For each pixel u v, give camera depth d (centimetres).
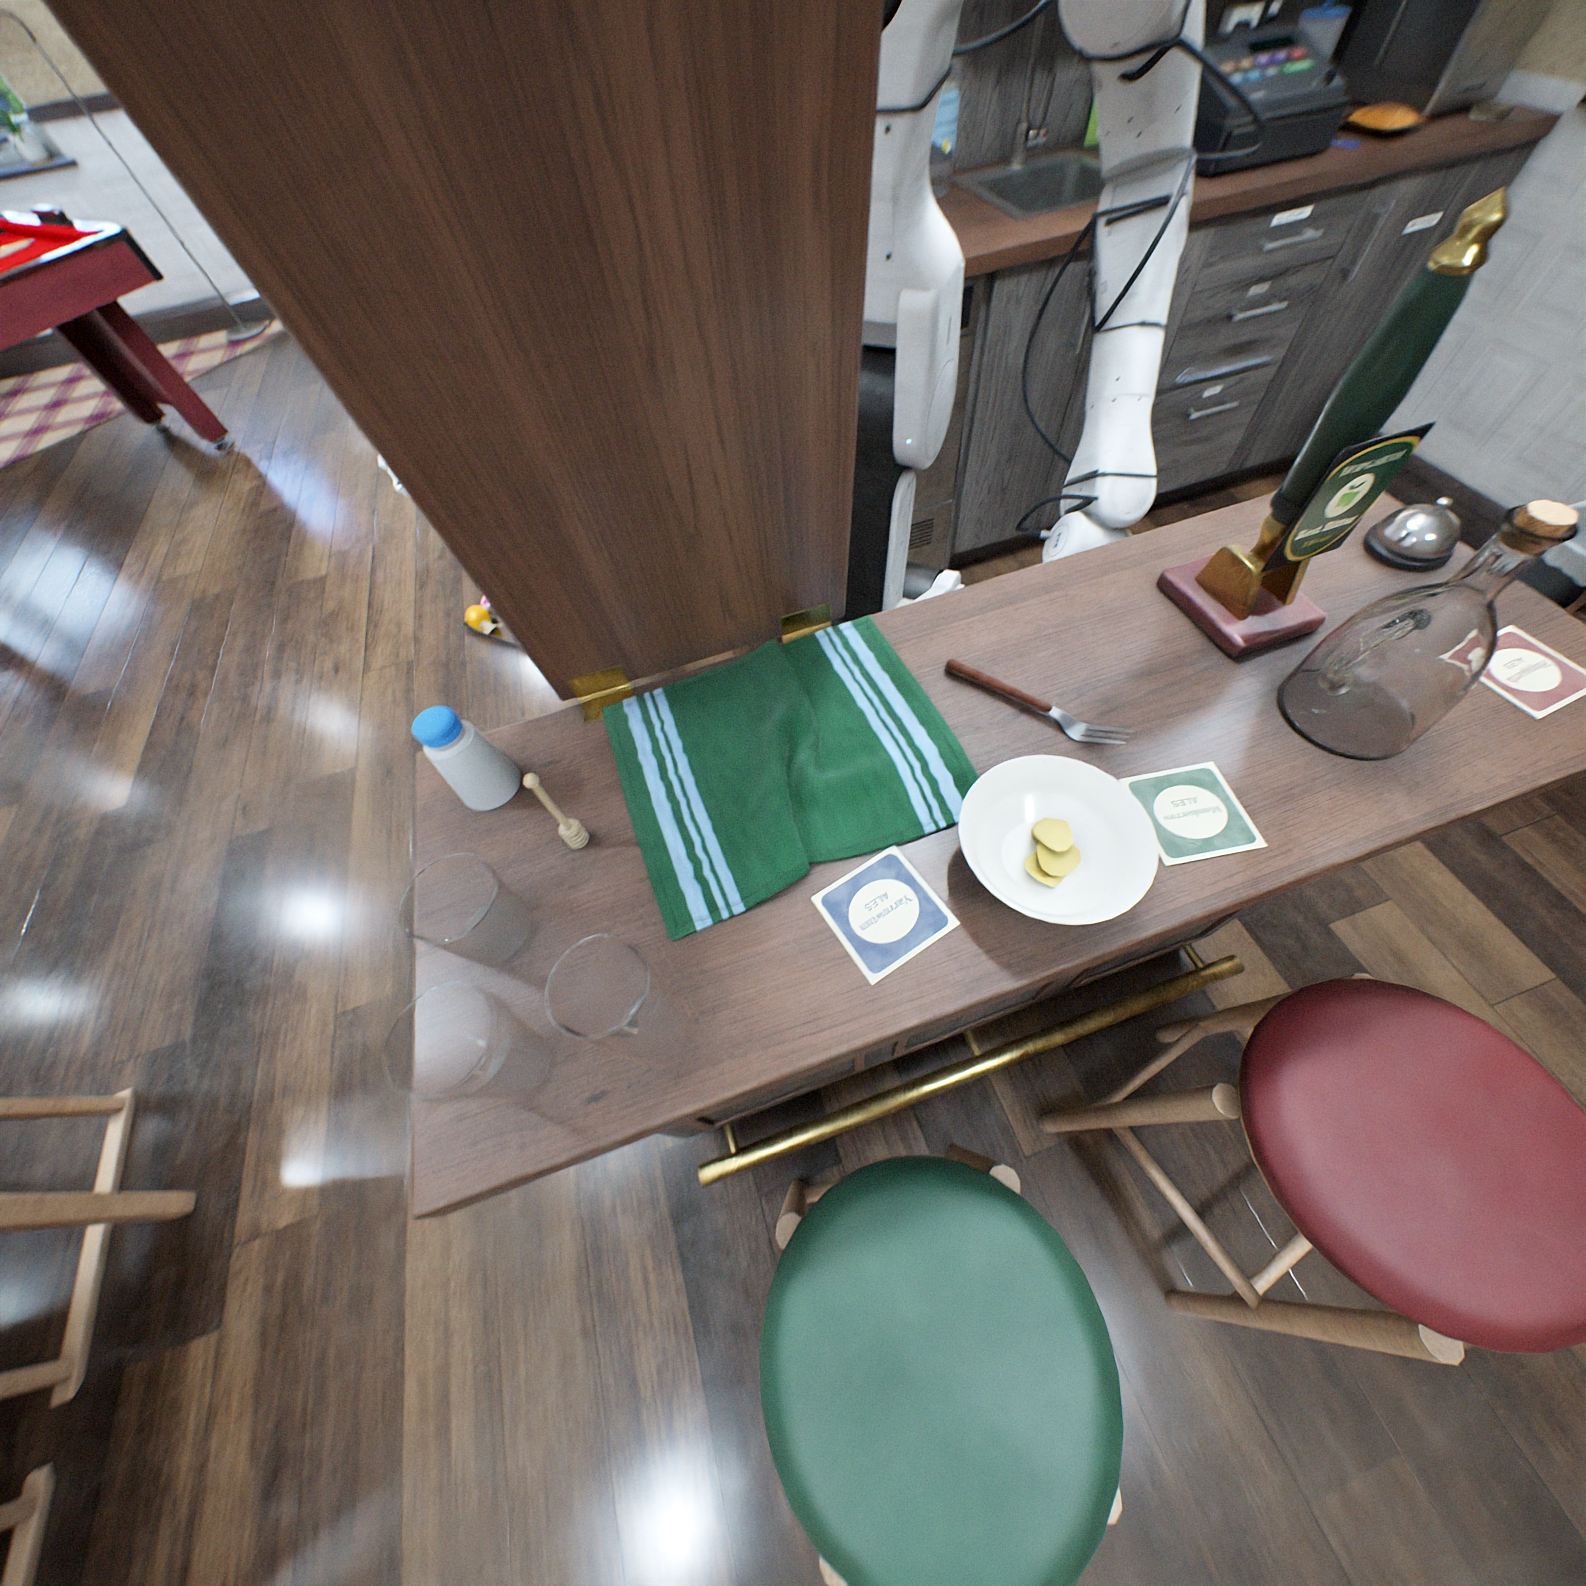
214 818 185.0
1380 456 51.5
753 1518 100.1
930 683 66.8
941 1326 58.7
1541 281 167.6
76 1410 114.2
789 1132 113.5
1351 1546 93.6
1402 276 177.1
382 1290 120.1
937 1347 57.9
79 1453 110.9
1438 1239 59.4
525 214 32.3
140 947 164.0
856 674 67.8
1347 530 58.5
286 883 170.9
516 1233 123.3
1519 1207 60.1
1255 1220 115.1
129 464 307.5
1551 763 55.9
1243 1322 89.3
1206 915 51.5
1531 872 145.2
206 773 194.8
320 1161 133.1
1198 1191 118.1
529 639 58.9
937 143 148.4
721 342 41.1
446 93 27.8
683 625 64.5
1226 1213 116.0
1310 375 194.8
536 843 60.0
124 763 199.9
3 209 329.6
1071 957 50.2
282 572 248.7
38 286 229.9
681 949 53.2
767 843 56.0
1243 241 154.3
